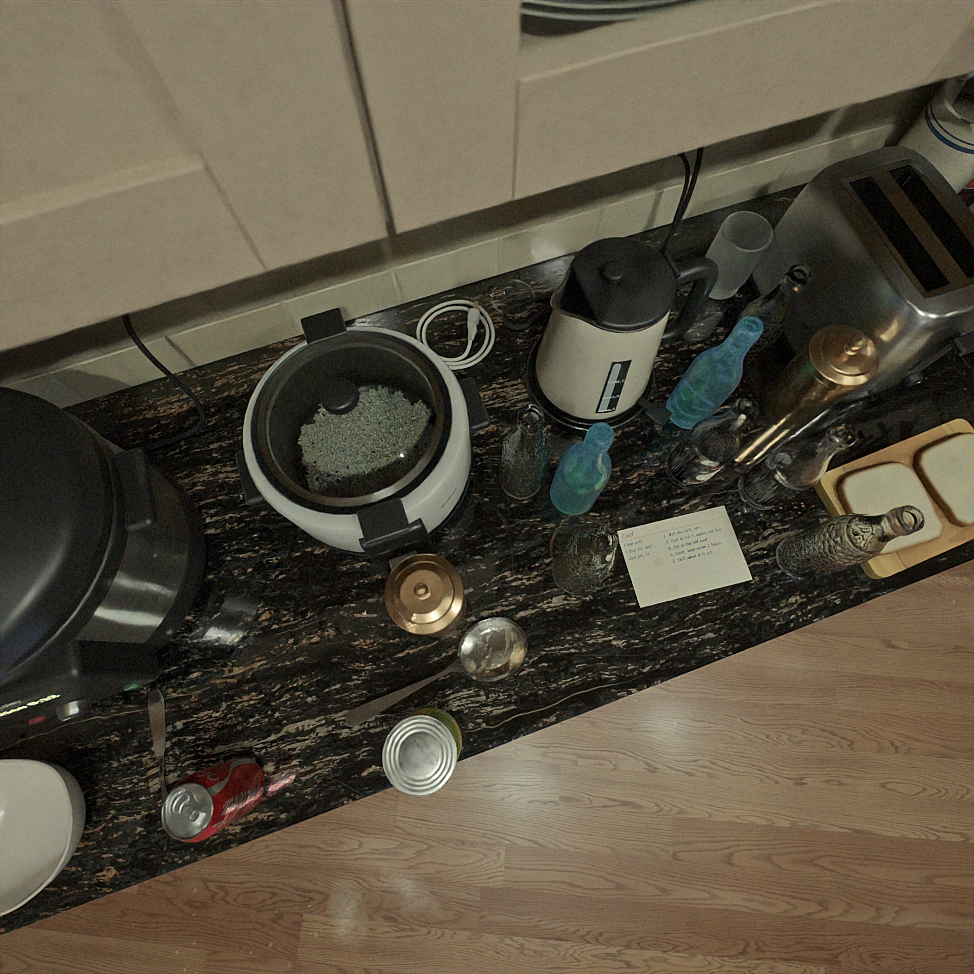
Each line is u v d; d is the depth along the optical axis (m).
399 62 0.203
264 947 1.351
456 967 1.336
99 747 0.655
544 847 1.413
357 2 0.181
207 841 0.624
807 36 0.253
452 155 0.248
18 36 0.165
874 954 1.336
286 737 0.657
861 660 1.545
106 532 0.520
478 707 0.666
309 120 0.212
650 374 0.778
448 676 0.677
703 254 0.864
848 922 1.357
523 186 0.279
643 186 0.782
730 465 0.757
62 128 0.192
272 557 0.723
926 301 0.613
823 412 0.780
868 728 1.492
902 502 0.707
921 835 1.412
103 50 0.176
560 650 0.685
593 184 0.745
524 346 0.816
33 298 0.241
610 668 0.678
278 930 1.362
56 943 1.355
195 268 0.256
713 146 0.756
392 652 0.686
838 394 0.668
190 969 1.338
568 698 0.668
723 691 1.524
